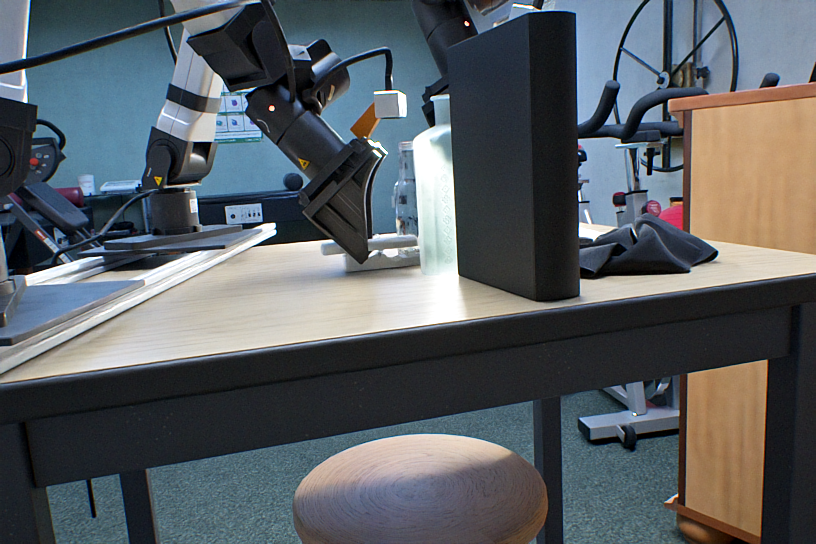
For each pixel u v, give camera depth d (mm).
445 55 716
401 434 2108
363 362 460
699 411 1351
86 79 5703
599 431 1923
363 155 691
